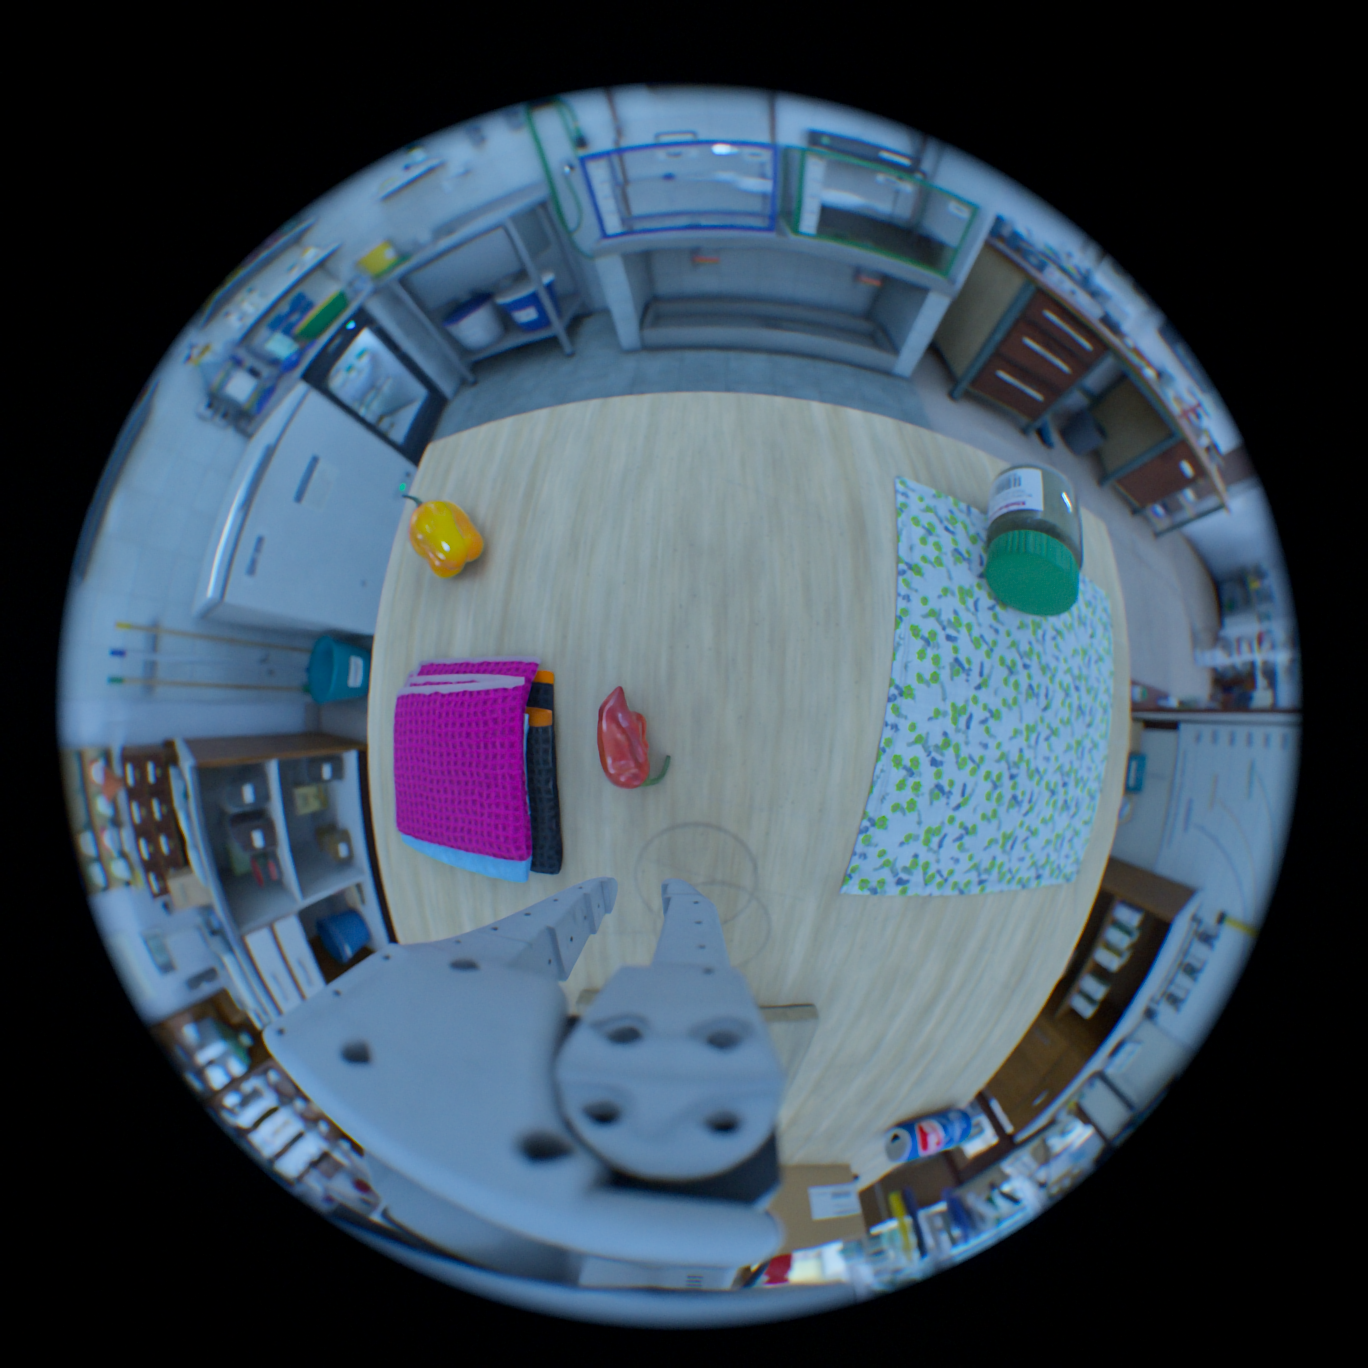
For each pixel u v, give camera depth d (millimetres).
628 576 194
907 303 589
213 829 498
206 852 302
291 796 1014
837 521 182
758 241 440
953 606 173
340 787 1092
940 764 174
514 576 201
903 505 176
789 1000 182
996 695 170
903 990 173
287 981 449
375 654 214
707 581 190
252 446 355
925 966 172
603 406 197
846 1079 174
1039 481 104
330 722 1226
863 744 181
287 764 1007
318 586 780
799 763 184
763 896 185
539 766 184
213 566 331
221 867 491
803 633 184
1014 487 119
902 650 177
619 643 194
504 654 201
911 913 175
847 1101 172
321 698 978
